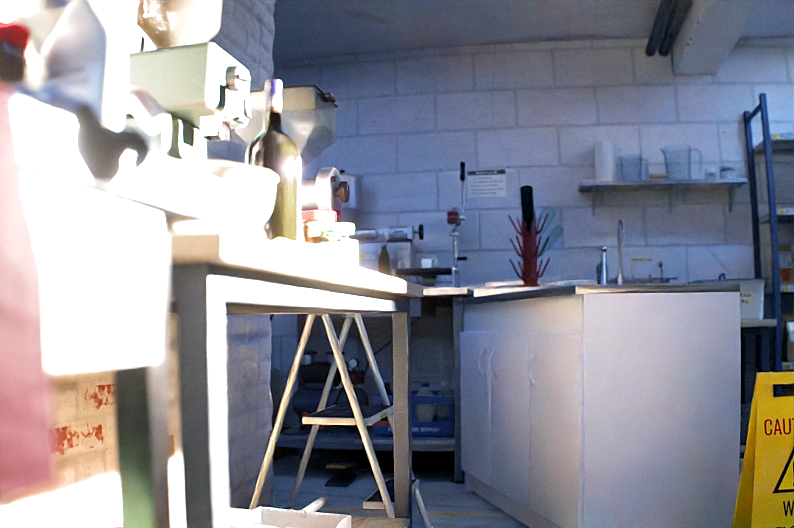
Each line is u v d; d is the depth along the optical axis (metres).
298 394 4.021
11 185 0.408
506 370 2.816
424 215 4.317
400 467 1.968
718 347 2.319
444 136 4.322
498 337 2.905
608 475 2.215
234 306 2.088
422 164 4.338
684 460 2.271
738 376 2.329
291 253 1.019
